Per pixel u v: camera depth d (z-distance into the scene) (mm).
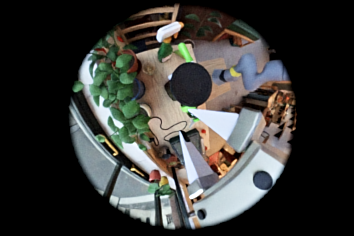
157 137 482
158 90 381
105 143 212
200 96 196
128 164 292
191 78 173
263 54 1611
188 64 151
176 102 439
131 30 337
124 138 129
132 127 192
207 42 1014
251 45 1291
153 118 428
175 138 490
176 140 468
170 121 470
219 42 1063
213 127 52
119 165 235
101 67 90
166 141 517
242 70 305
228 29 630
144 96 367
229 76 419
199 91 192
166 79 372
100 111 199
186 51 179
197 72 169
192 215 250
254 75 261
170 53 264
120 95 137
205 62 516
